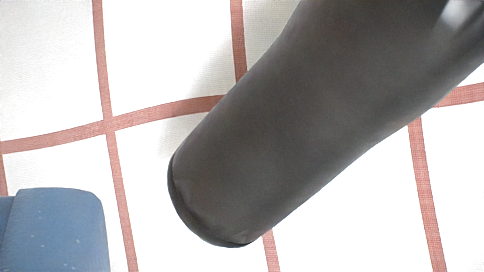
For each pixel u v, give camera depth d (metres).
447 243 0.370
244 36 0.412
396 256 0.381
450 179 0.369
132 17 0.442
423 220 0.375
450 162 0.368
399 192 0.379
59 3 0.464
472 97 0.363
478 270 0.364
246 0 0.411
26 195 0.125
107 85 0.450
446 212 0.370
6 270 0.114
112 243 0.452
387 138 0.381
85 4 0.455
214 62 0.420
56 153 0.468
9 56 0.481
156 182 0.438
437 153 0.371
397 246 0.381
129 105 0.444
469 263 0.366
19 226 0.120
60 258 0.116
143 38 0.439
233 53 0.415
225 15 0.417
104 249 0.125
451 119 0.368
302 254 0.402
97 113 0.454
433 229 0.373
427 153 0.373
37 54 0.472
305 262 0.401
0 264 0.115
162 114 0.435
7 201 0.125
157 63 0.436
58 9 0.464
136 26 0.441
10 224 0.120
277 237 0.408
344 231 0.392
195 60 0.425
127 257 0.448
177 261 0.434
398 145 0.379
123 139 0.447
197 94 0.425
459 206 0.367
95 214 0.125
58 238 0.118
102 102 0.452
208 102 0.423
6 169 0.485
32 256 0.116
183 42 0.428
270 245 0.410
